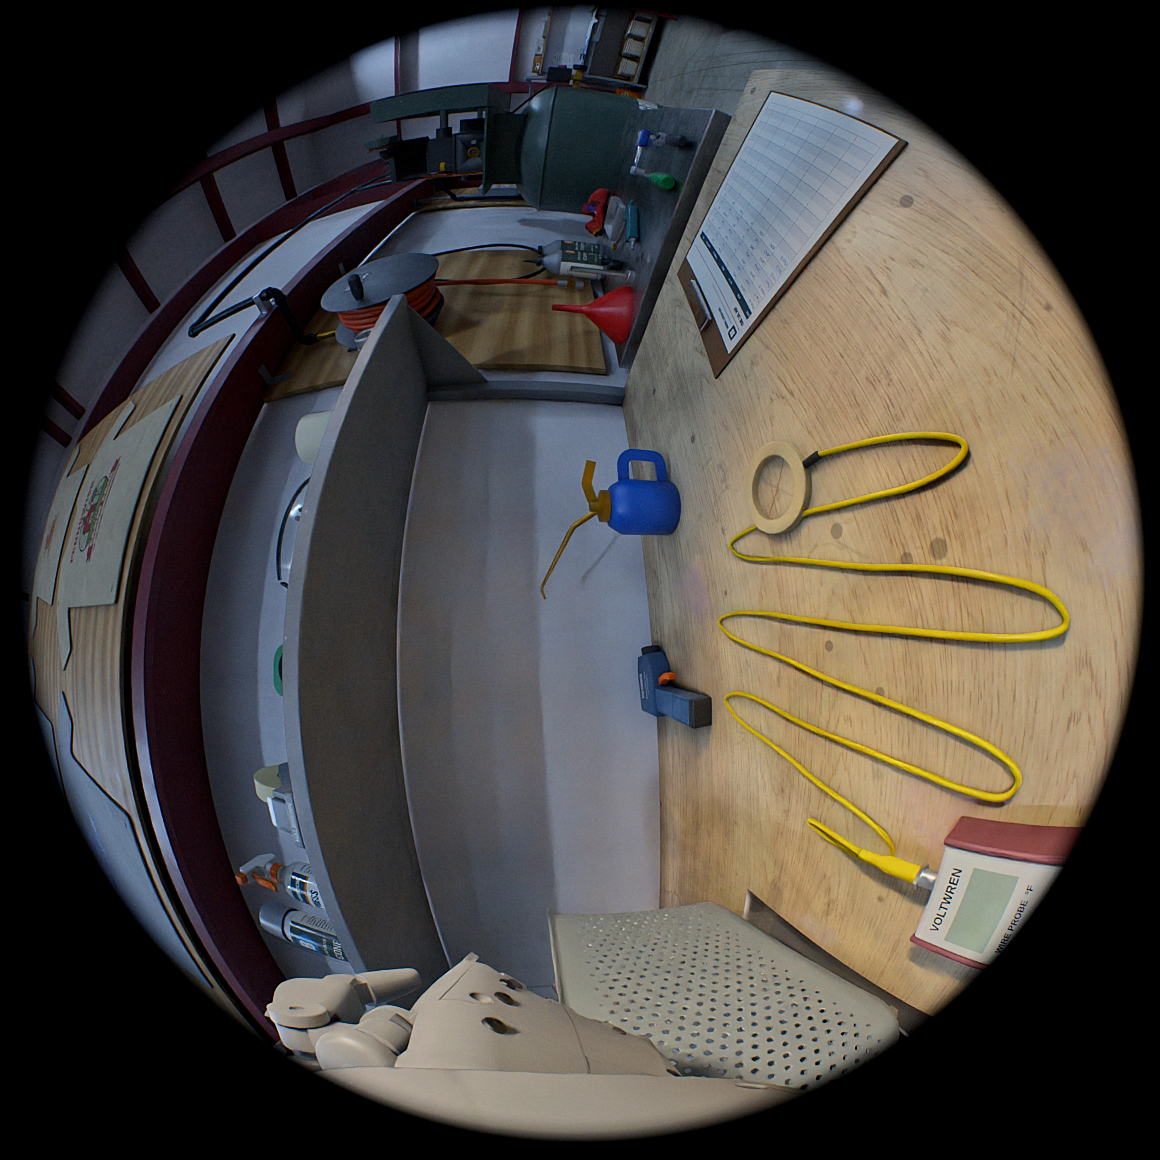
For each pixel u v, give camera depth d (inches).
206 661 15.01
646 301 19.55
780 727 9.09
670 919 8.31
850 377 5.81
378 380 14.05
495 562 21.71
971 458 3.08
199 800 9.88
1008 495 2.36
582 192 26.20
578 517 23.55
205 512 15.76
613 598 22.41
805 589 8.50
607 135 16.64
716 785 12.45
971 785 2.41
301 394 22.57
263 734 15.11
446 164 18.99
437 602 20.37
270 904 6.90
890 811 4.23
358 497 13.76
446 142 15.76
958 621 3.64
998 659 2.58
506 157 20.59
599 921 8.56
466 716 18.81
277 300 15.33
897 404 4.64
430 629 19.84
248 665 16.16
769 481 9.93
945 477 3.80
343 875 7.35
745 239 7.63
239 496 19.02
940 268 1.98
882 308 4.04
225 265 26.39
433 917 13.78
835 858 5.28
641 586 22.97
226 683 15.19
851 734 6.18
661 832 17.76
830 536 7.45
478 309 27.15
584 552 22.93
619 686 20.91
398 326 14.85
